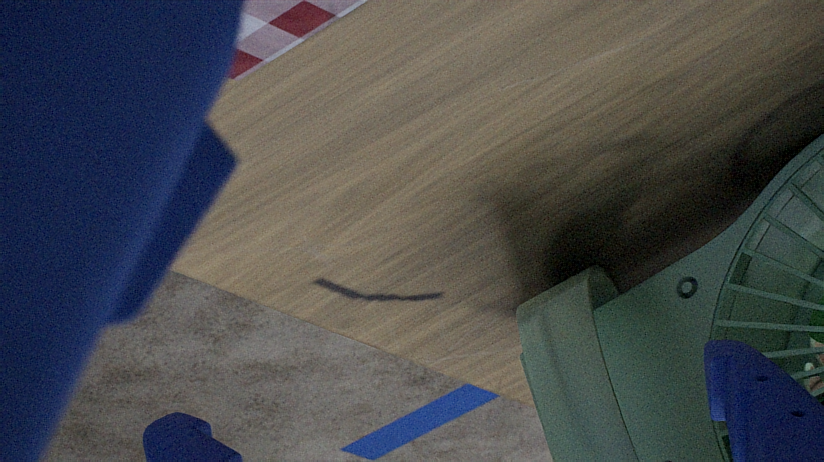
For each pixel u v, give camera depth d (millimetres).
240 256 426
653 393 442
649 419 440
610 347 453
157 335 1937
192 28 81
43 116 70
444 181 417
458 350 483
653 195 440
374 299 453
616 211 443
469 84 390
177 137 79
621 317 453
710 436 429
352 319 459
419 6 366
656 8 381
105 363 1962
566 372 410
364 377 2101
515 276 458
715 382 285
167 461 270
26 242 68
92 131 73
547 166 421
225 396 2072
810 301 456
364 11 363
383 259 439
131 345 1943
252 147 392
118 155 74
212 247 420
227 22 84
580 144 416
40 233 69
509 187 425
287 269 434
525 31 379
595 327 416
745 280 443
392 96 388
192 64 81
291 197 410
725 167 436
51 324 69
